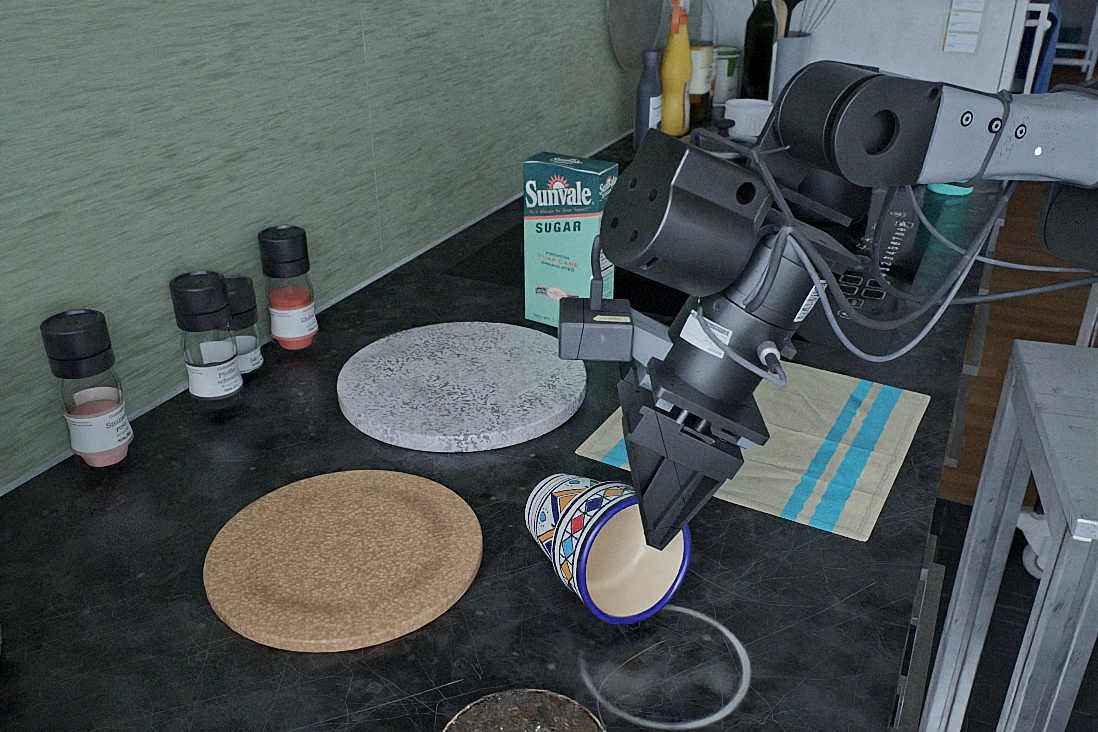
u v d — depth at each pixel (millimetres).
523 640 588
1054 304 3324
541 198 947
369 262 1110
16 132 683
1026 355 970
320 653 578
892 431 811
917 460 772
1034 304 3324
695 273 486
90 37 722
